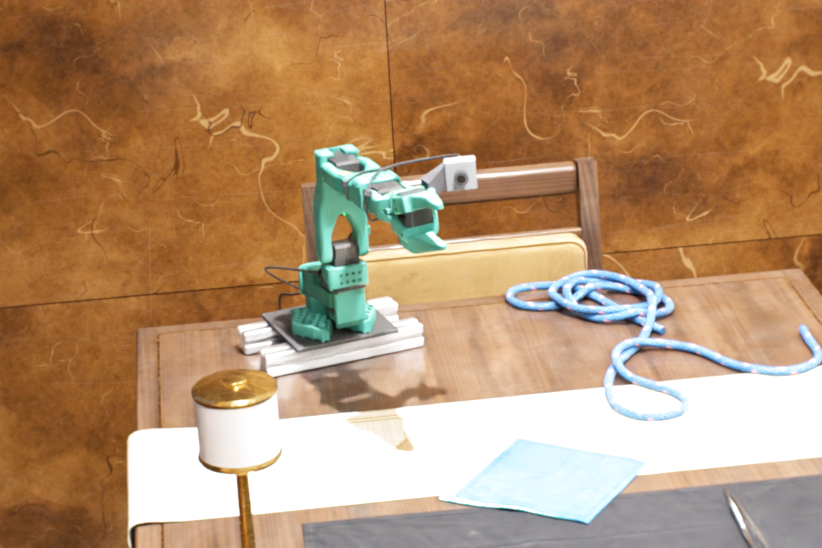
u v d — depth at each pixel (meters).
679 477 2.524
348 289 2.811
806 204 3.614
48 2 3.377
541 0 3.454
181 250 3.531
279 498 2.528
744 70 3.526
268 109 3.468
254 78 3.449
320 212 2.777
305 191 3.141
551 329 2.946
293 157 3.498
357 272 2.810
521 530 2.422
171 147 3.473
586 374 2.804
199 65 3.433
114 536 3.686
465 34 3.460
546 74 3.495
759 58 3.522
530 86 3.499
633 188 3.574
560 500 2.475
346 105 3.479
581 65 3.496
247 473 2.219
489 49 3.472
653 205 3.587
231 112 3.464
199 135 3.471
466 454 2.608
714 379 2.765
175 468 2.615
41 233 3.498
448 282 3.148
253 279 3.560
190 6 3.401
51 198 3.481
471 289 3.156
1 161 3.452
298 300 3.580
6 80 3.410
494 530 2.428
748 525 2.402
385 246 3.156
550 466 2.555
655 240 3.608
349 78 3.465
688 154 3.564
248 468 2.217
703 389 2.739
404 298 3.149
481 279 3.152
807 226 3.627
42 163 3.460
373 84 3.472
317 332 2.851
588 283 3.066
